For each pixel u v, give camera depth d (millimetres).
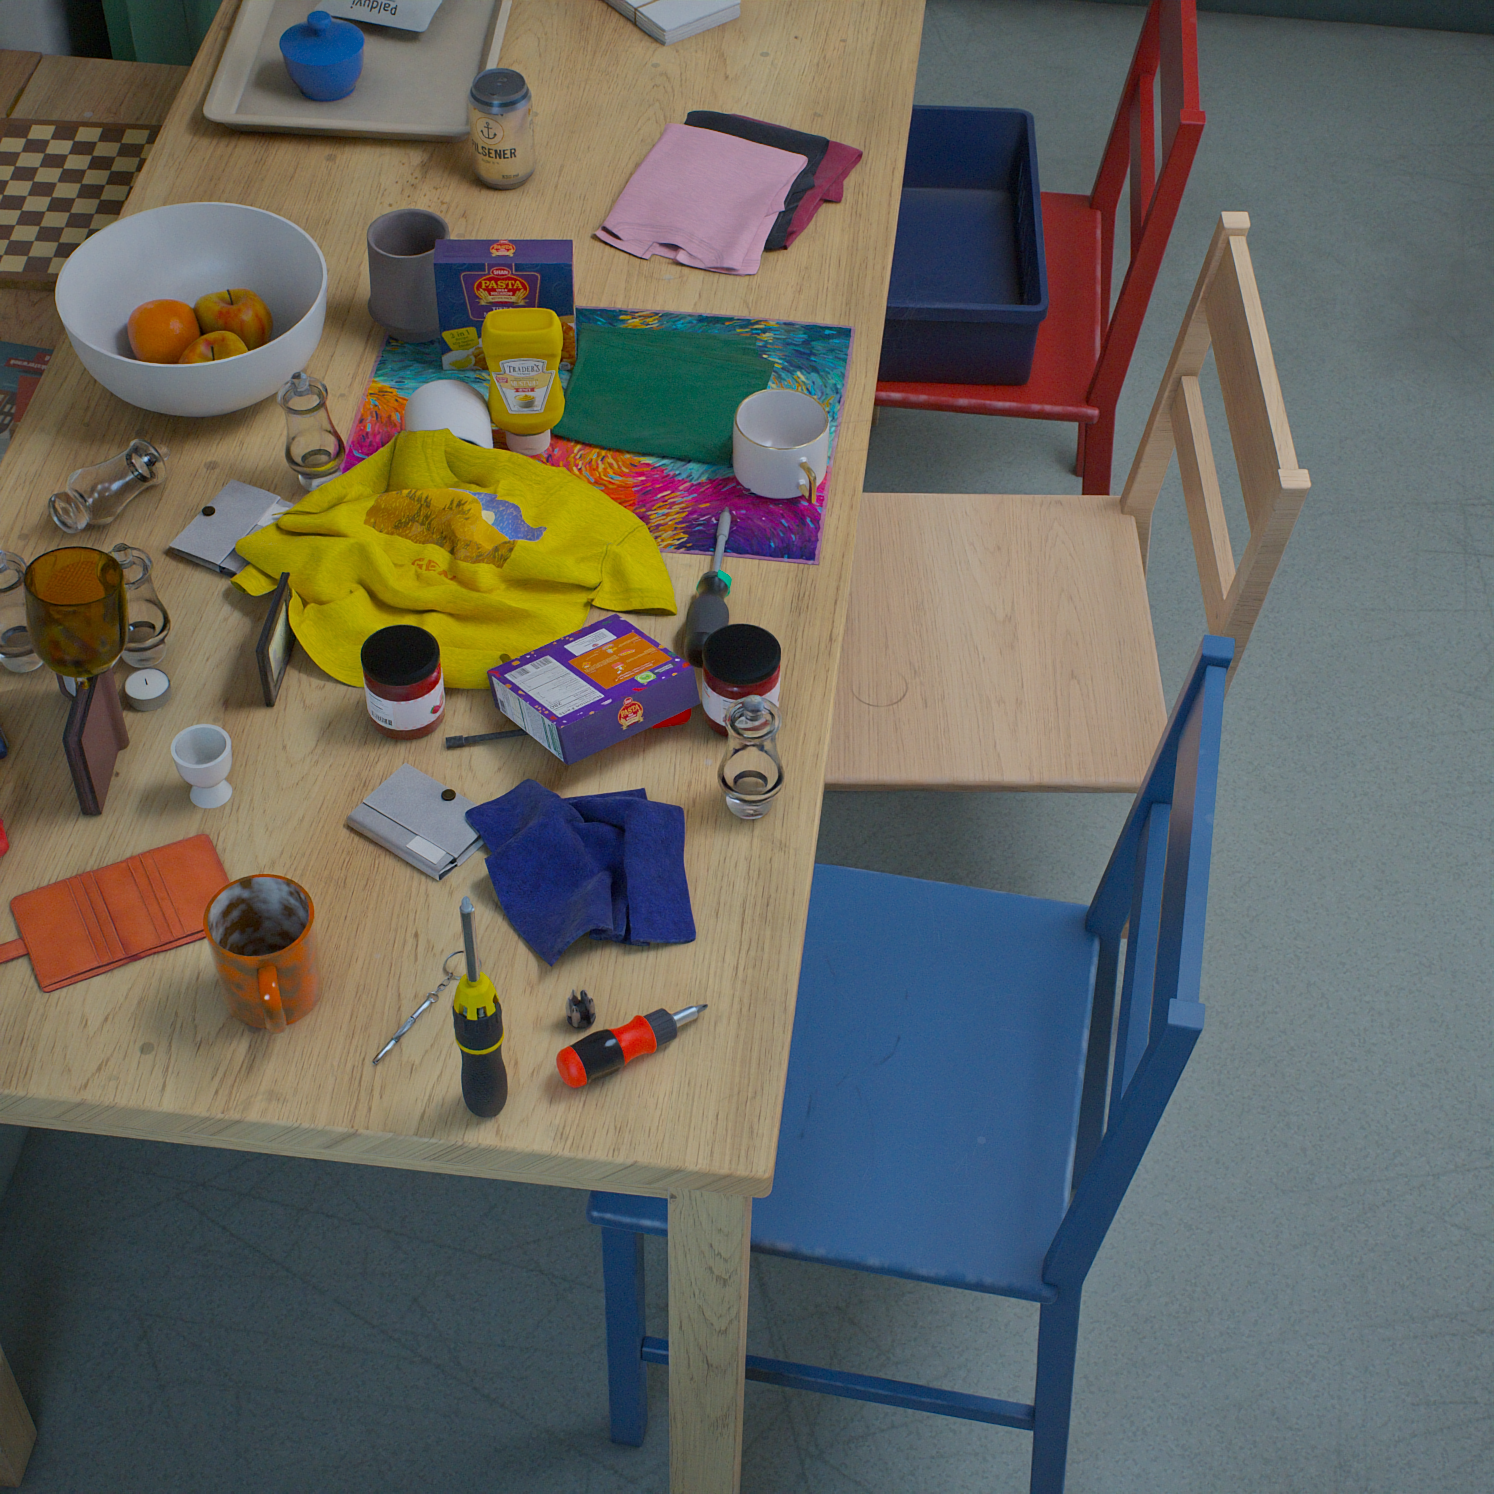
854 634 2616
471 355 2411
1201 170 3963
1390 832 3038
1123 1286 2607
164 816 2036
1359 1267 2628
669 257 2553
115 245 2394
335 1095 1857
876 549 2704
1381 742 3138
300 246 2393
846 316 2497
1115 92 4106
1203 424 2550
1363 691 3197
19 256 2991
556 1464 2458
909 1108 2217
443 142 2683
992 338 2840
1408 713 3173
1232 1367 2546
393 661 2050
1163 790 2193
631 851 1975
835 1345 2553
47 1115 1868
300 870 2001
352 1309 2568
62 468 2318
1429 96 4118
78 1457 2451
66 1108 1857
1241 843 3021
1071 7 4278
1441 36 4242
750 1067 1882
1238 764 3108
